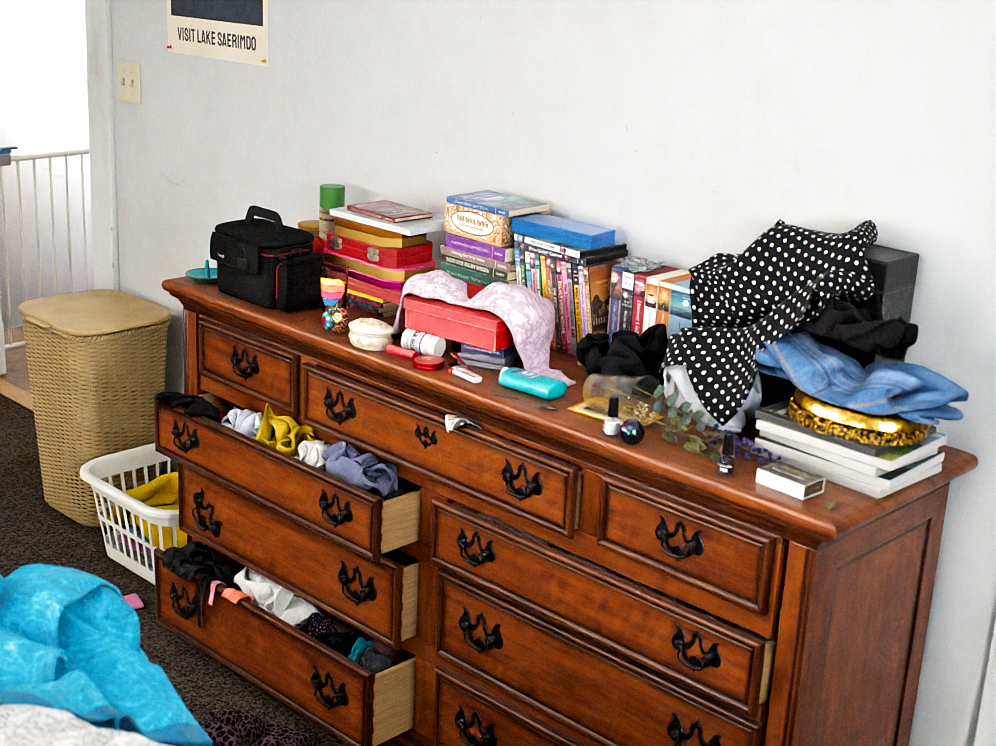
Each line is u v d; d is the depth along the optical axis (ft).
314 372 9.919
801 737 7.844
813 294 7.943
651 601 8.129
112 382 13.184
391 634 9.723
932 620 8.741
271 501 10.057
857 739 8.409
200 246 13.379
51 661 6.486
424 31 10.817
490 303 9.217
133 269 14.258
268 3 12.031
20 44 21.198
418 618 9.804
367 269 10.331
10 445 15.428
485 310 9.350
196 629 11.014
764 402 8.763
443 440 9.139
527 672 9.094
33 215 21.870
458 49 10.607
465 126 10.706
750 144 9.009
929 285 8.342
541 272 9.735
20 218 17.758
